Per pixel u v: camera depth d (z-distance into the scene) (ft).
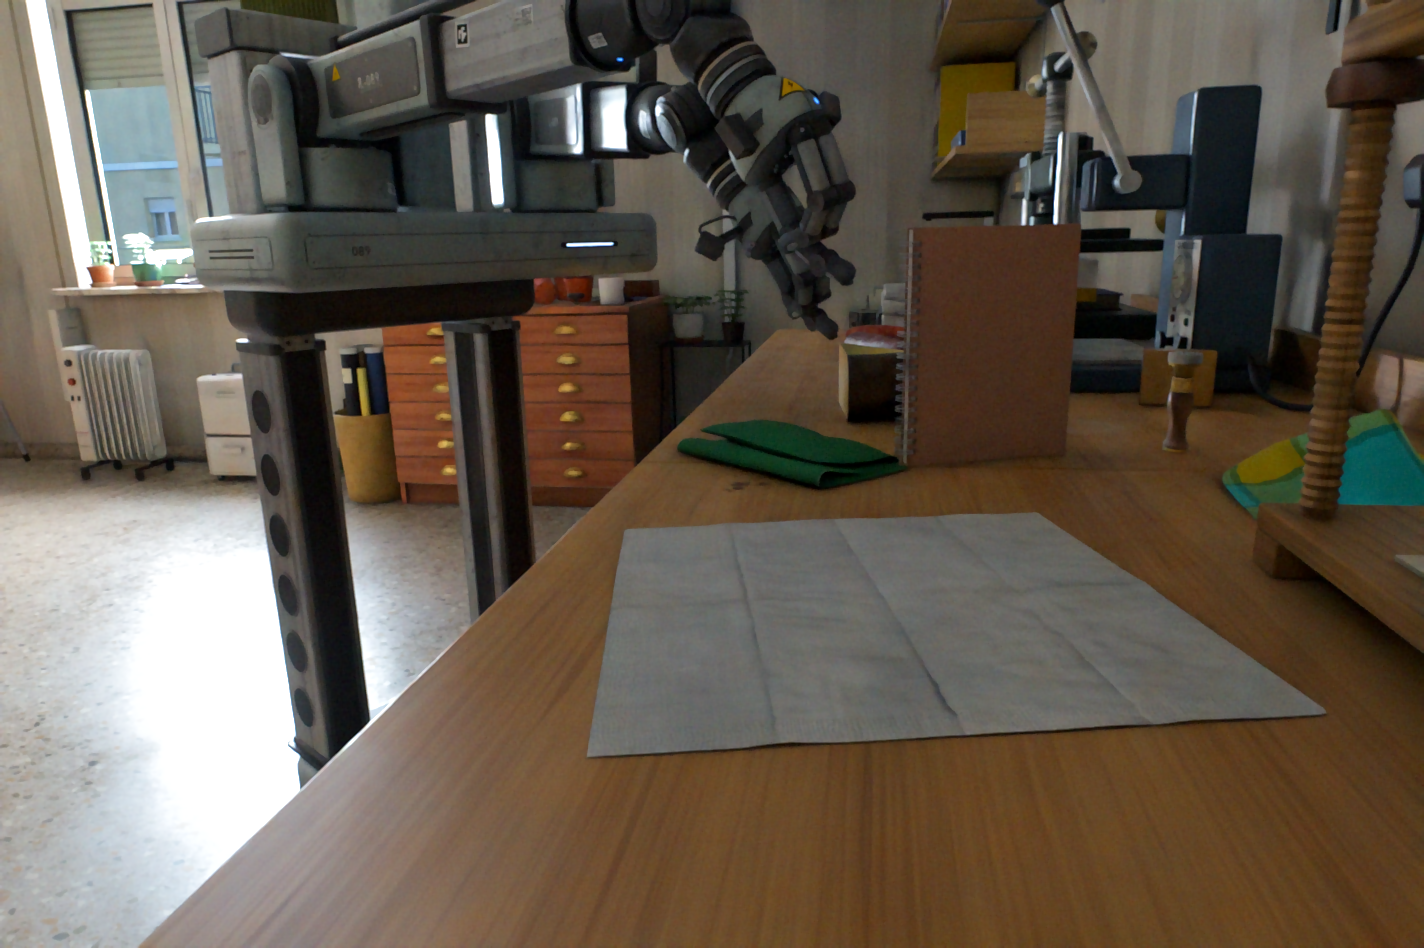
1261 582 1.599
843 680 1.281
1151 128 5.748
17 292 15.958
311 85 3.593
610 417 12.192
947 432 2.463
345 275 3.633
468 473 5.522
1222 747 1.097
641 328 12.526
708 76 2.418
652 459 2.613
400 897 0.881
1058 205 3.700
